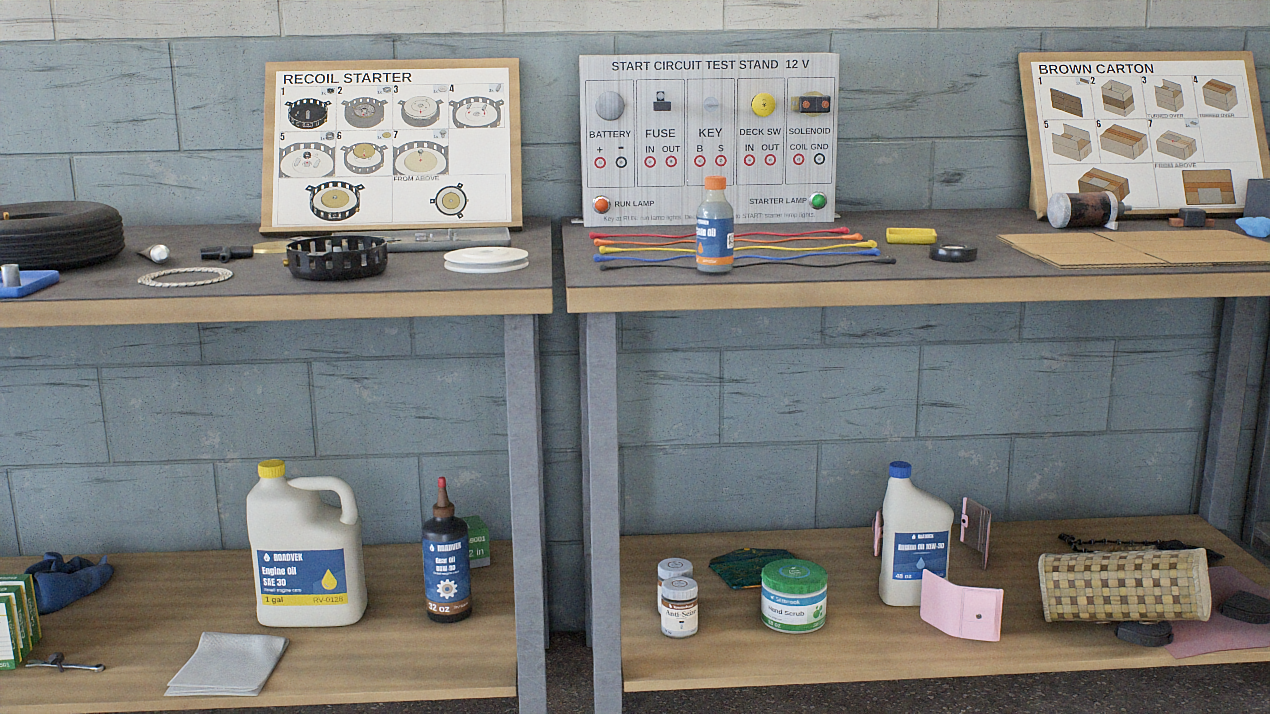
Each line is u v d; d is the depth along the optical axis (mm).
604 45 2279
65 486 2439
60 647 2077
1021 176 2396
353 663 2019
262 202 2171
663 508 2535
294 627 2142
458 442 2468
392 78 2233
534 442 1834
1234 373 2460
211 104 2261
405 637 2104
